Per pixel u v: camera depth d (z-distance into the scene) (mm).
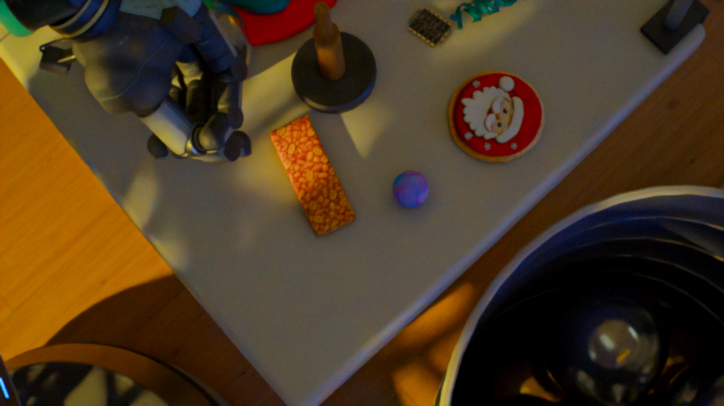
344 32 959
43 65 748
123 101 691
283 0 953
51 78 975
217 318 899
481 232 906
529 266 1187
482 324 1416
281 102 953
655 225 1192
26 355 1404
